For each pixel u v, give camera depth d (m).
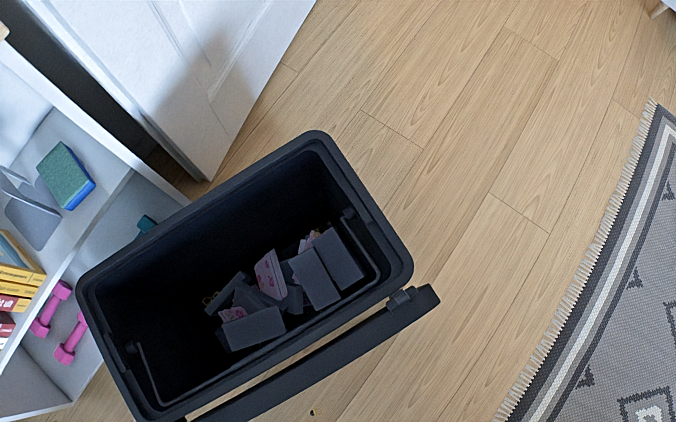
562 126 1.120
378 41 1.211
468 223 1.064
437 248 1.052
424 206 1.081
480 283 1.024
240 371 0.570
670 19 1.211
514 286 1.017
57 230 0.671
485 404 0.946
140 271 0.675
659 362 0.927
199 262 0.797
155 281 0.752
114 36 0.564
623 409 0.904
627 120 1.116
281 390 0.525
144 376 0.603
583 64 1.169
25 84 0.648
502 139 1.118
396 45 1.206
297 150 0.639
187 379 0.725
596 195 1.064
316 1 1.260
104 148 0.705
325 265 0.951
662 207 1.038
